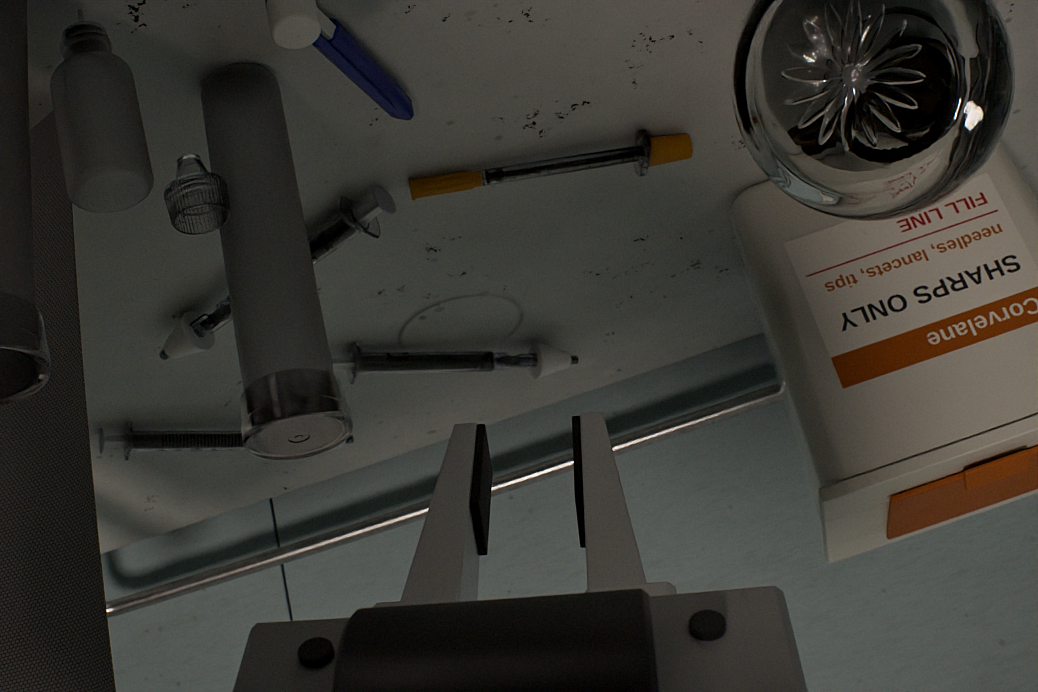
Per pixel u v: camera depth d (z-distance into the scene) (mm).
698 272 562
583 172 465
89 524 297
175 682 686
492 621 173
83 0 326
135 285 458
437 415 633
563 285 541
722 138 467
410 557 678
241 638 686
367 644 171
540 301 550
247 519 716
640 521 652
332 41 354
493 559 665
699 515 644
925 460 427
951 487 446
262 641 200
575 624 170
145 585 716
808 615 608
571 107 427
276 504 714
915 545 607
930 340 447
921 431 434
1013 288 446
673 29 401
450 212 468
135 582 719
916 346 448
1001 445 425
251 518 715
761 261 484
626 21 392
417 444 661
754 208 494
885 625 595
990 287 449
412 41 376
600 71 413
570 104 425
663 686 180
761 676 180
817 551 620
